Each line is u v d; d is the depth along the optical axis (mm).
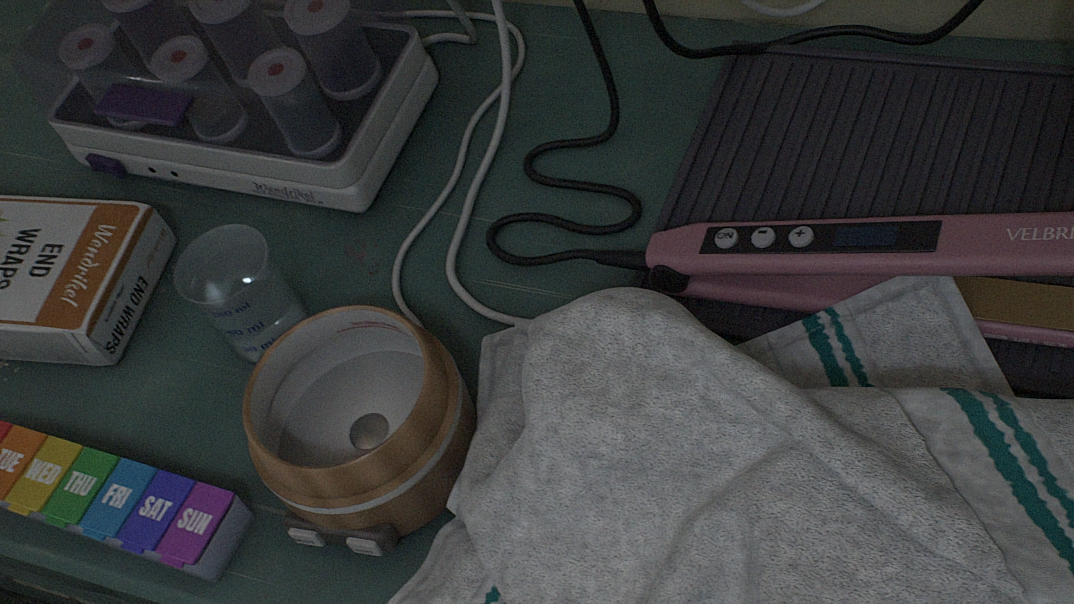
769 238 655
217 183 835
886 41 782
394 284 764
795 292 672
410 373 692
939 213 695
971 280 650
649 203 756
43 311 770
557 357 590
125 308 787
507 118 825
